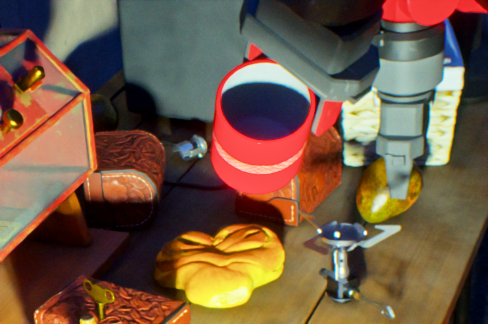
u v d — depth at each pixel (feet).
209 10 5.574
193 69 5.779
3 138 3.991
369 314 4.262
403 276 4.465
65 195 4.361
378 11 2.865
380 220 4.805
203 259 4.470
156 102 5.998
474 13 5.690
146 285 4.638
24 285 4.635
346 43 2.828
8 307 4.499
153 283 4.645
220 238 4.565
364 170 5.309
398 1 4.268
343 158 5.447
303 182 4.848
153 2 5.728
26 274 4.712
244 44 5.554
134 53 5.932
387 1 4.348
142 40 5.868
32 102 4.186
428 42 4.370
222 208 5.147
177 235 4.976
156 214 4.995
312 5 2.742
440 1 4.226
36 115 4.159
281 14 2.925
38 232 4.932
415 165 4.808
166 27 5.753
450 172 5.188
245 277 4.392
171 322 3.820
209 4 5.559
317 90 2.976
